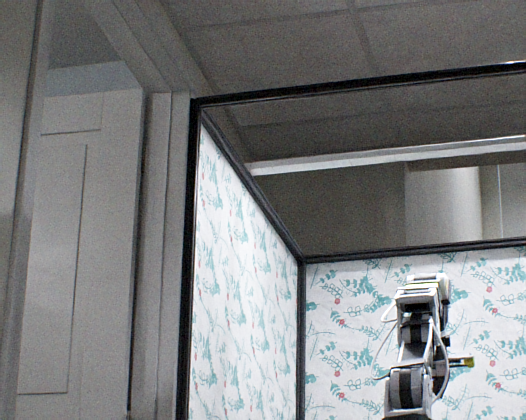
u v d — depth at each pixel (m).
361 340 3.353
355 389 3.306
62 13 3.744
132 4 3.384
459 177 6.247
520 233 7.391
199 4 3.592
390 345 3.328
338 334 3.376
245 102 2.675
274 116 4.181
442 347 2.566
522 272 3.311
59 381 3.478
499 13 3.599
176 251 3.597
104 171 3.700
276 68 3.904
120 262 3.577
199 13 3.634
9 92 2.574
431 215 4.975
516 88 3.982
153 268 3.582
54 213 3.683
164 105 3.779
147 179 3.708
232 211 2.923
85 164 3.731
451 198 5.783
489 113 4.133
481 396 3.214
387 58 3.838
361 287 3.410
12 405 2.436
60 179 3.723
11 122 2.573
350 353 3.347
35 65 2.681
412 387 2.426
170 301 3.542
